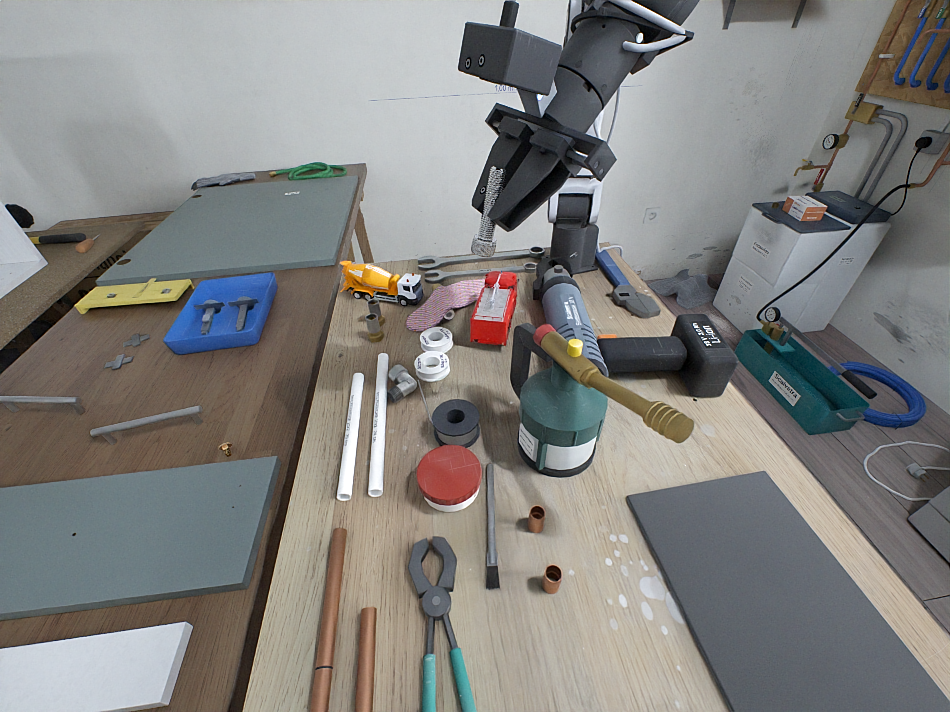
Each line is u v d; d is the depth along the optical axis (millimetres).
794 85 1858
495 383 595
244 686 415
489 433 526
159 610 453
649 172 2041
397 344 671
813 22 1703
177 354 803
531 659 342
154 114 1623
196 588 453
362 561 408
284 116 1689
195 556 480
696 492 445
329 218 1262
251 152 1759
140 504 534
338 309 756
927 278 1632
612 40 320
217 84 1589
